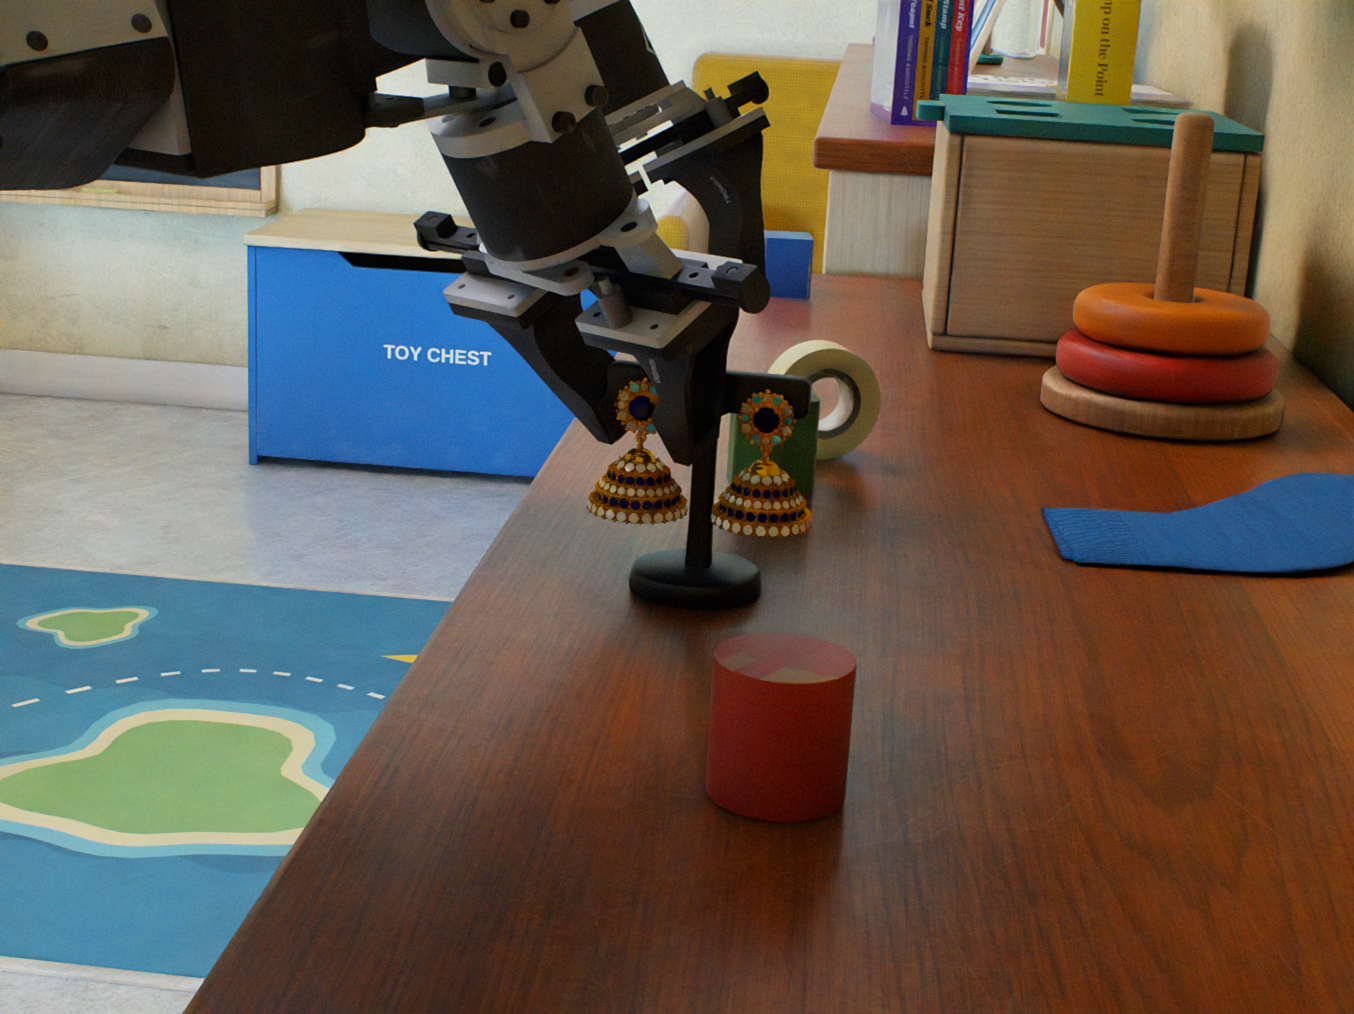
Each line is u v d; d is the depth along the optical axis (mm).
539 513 825
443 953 464
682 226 3484
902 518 846
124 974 1959
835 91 2006
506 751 582
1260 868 531
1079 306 1052
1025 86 1885
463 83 619
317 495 3674
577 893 497
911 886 511
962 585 760
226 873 2182
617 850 522
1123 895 511
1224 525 846
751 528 708
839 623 709
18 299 4271
